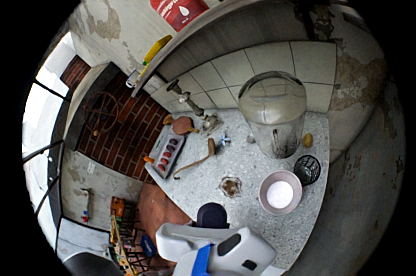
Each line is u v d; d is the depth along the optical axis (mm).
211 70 410
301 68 223
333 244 141
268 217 283
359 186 151
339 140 351
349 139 287
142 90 805
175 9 108
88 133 484
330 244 162
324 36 90
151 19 202
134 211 2306
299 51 179
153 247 1334
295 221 226
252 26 188
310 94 281
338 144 376
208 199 434
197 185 498
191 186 514
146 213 1968
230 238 91
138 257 1325
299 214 230
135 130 830
